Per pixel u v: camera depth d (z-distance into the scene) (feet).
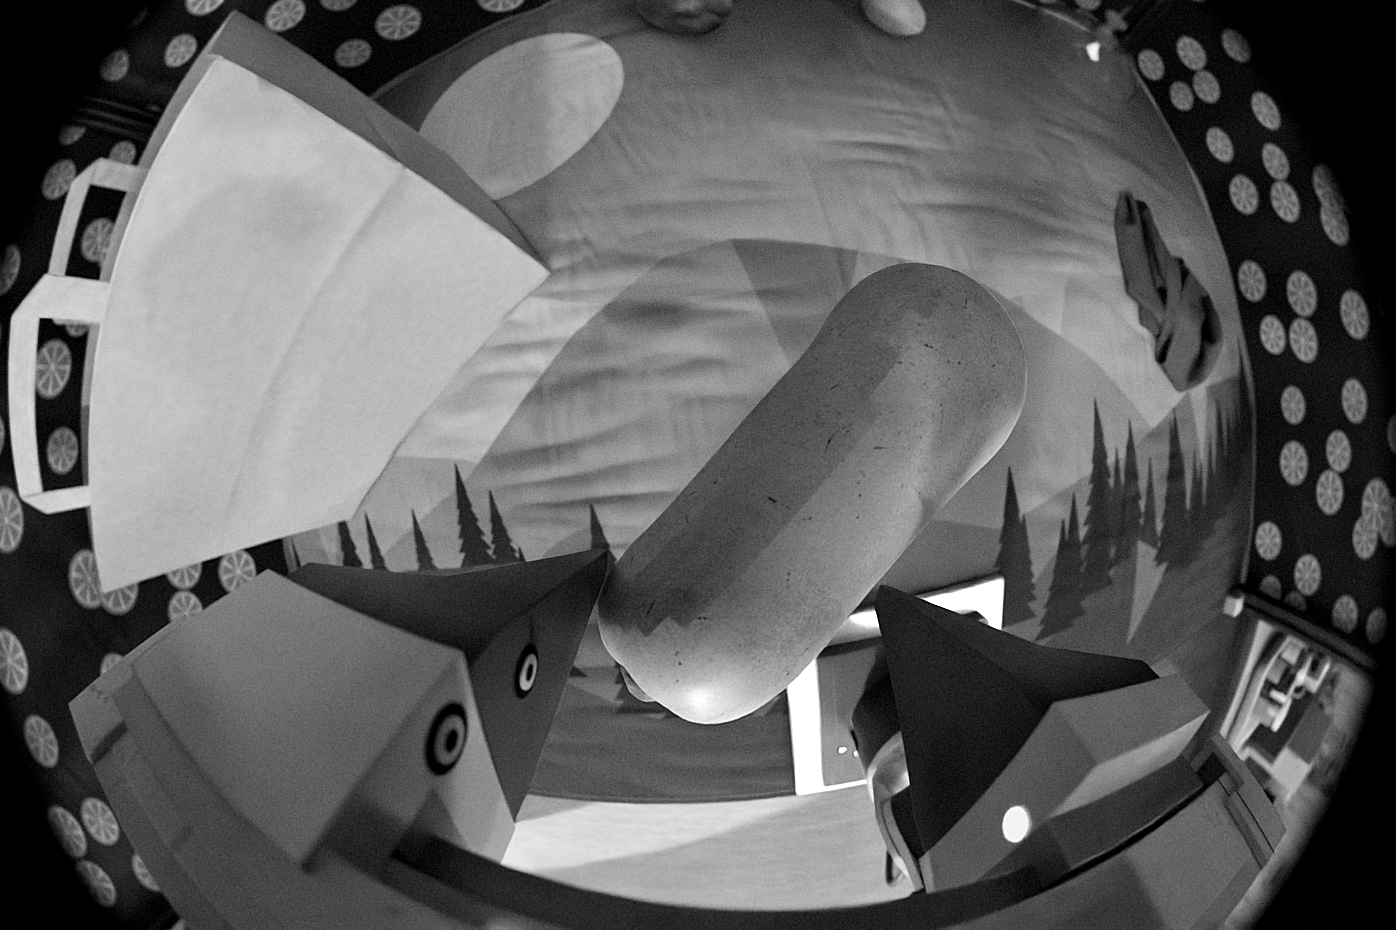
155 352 0.226
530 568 0.238
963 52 0.667
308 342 0.512
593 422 0.990
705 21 0.694
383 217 0.453
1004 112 0.695
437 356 0.884
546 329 0.975
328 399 0.656
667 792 1.116
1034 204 0.743
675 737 1.079
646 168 0.887
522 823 4.943
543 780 1.179
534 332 0.980
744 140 0.844
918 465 0.246
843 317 0.294
